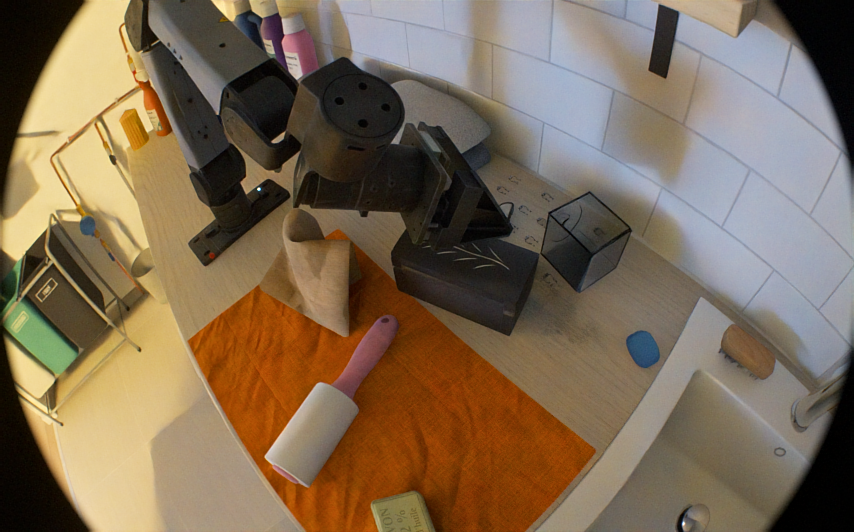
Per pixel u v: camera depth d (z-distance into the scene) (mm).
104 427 1204
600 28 378
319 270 434
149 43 310
